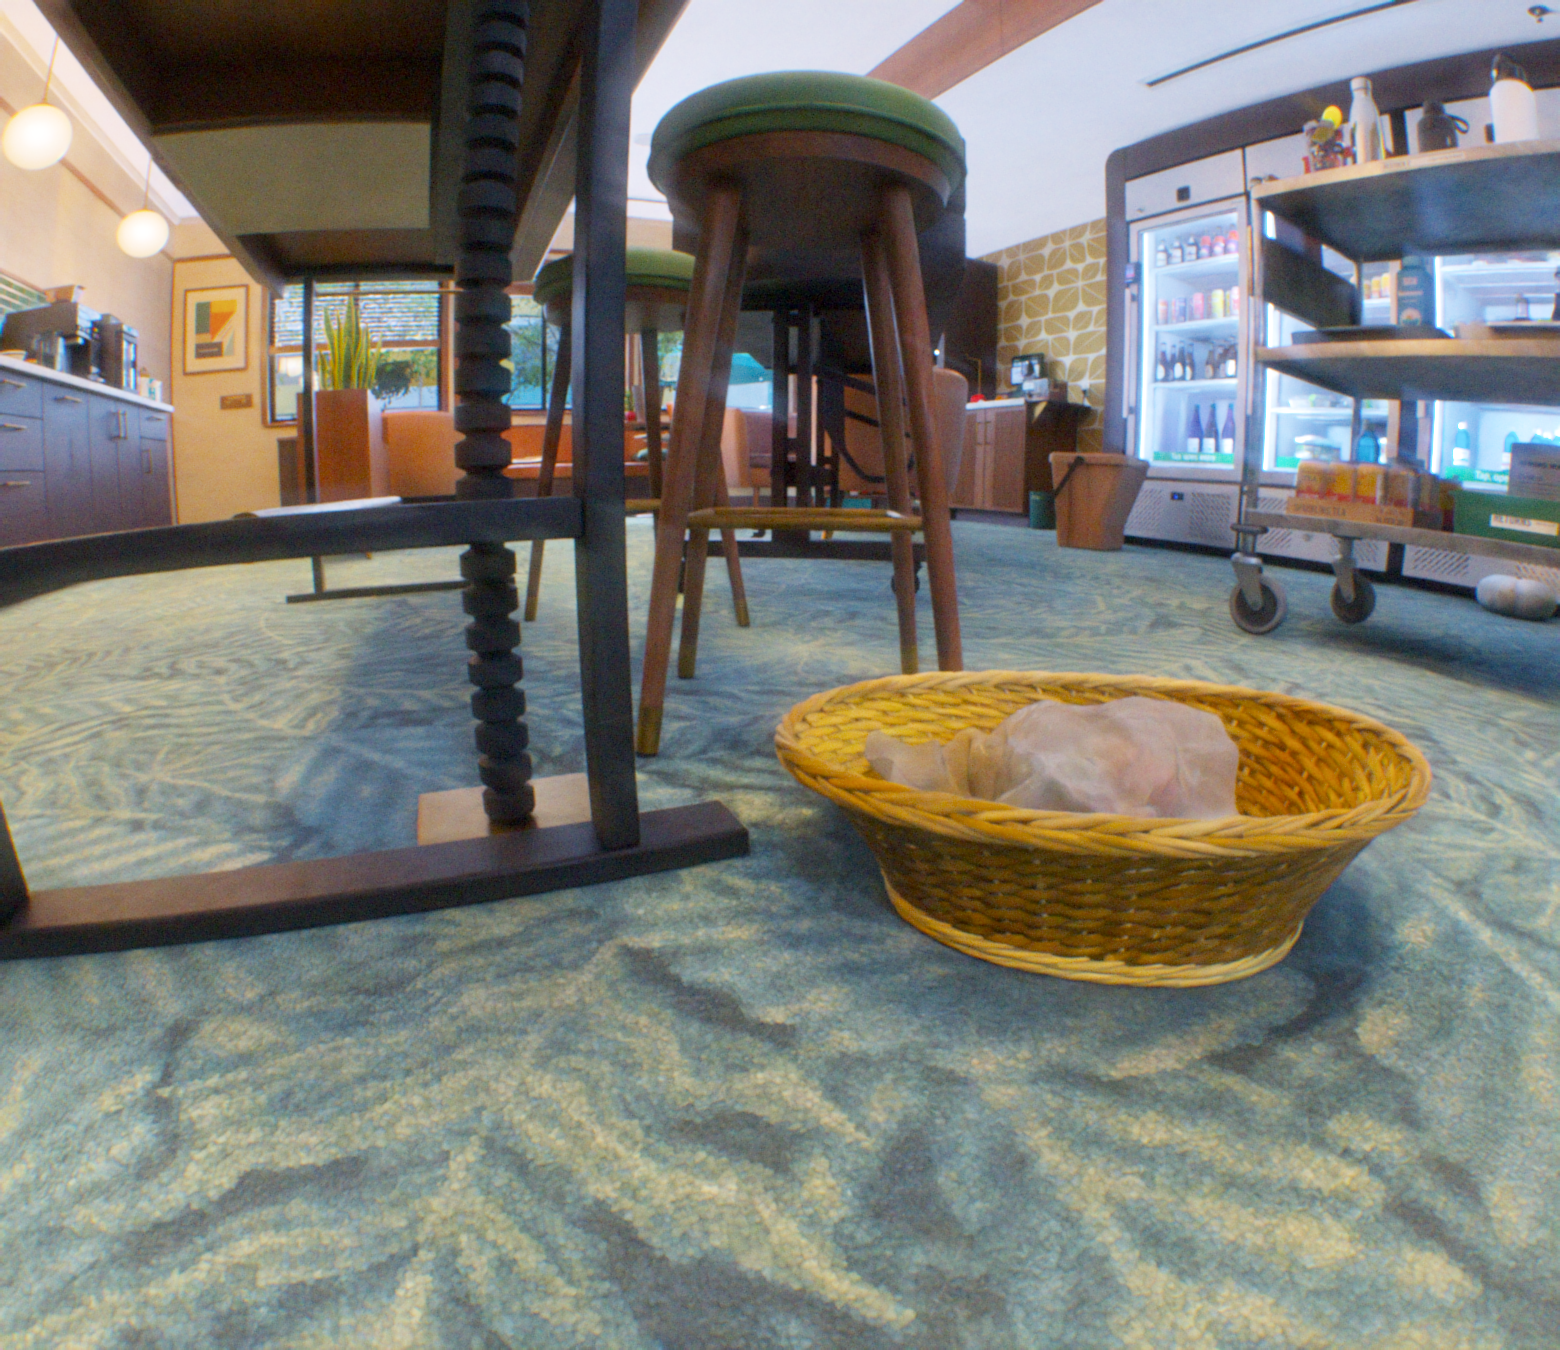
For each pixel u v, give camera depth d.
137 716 0.802
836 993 0.388
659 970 0.404
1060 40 2.563
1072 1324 0.198
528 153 1.110
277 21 0.589
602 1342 0.193
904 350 0.684
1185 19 2.228
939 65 3.103
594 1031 0.350
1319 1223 0.219
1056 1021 0.360
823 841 0.564
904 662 1.024
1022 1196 0.255
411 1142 0.267
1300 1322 0.181
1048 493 5.026
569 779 0.657
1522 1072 0.267
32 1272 0.150
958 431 3.077
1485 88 1.759
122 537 0.324
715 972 0.404
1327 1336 0.172
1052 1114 0.297
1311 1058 0.311
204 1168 0.228
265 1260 0.196
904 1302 0.212
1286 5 1.952
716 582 2.002
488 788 0.574
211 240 4.635
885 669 1.088
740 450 4.480
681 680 1.015
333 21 0.624
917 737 0.597
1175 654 1.226
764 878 0.509
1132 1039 0.341
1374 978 0.364
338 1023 0.333
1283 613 1.377
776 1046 0.346
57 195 2.550
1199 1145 0.270
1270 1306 0.190
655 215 6.133
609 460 0.437
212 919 0.379
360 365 3.083
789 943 0.433
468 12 0.606
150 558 0.334
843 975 0.403
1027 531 4.815
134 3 0.454
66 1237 0.172
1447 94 1.908
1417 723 0.844
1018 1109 0.302
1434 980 0.353
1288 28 2.095
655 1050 0.340
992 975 0.401
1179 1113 0.290
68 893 0.367
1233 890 0.344
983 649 1.231
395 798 0.612
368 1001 0.353
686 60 3.506
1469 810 0.576
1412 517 1.159
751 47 3.390
